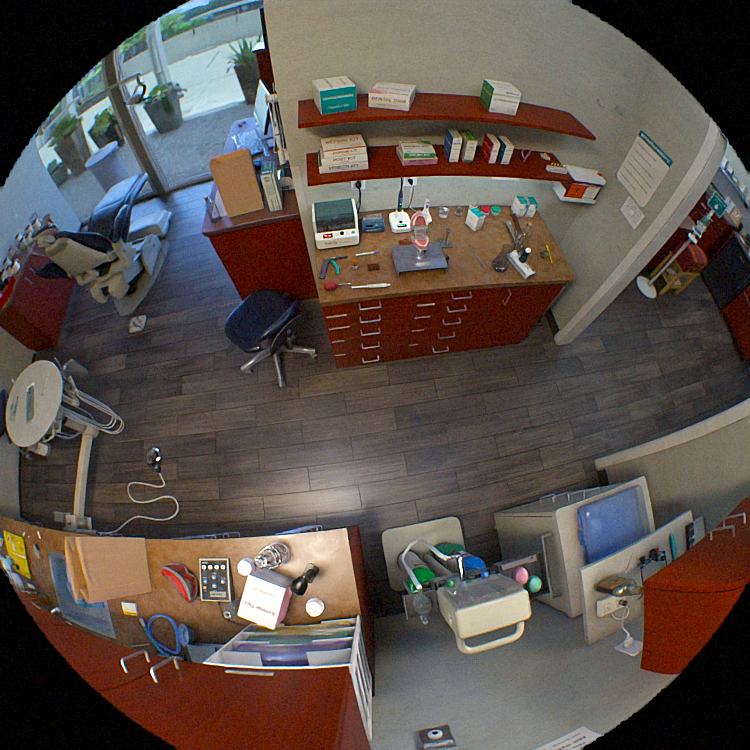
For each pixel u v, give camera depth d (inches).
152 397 85.24
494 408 85.98
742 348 91.54
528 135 50.16
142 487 75.36
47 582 33.18
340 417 84.52
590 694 18.03
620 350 93.82
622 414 85.50
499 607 26.31
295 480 78.26
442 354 91.65
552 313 93.38
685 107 24.50
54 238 55.39
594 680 20.35
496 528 72.28
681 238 86.42
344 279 58.38
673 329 98.40
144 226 103.43
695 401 87.24
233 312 73.21
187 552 39.78
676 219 43.14
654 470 57.40
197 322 94.75
